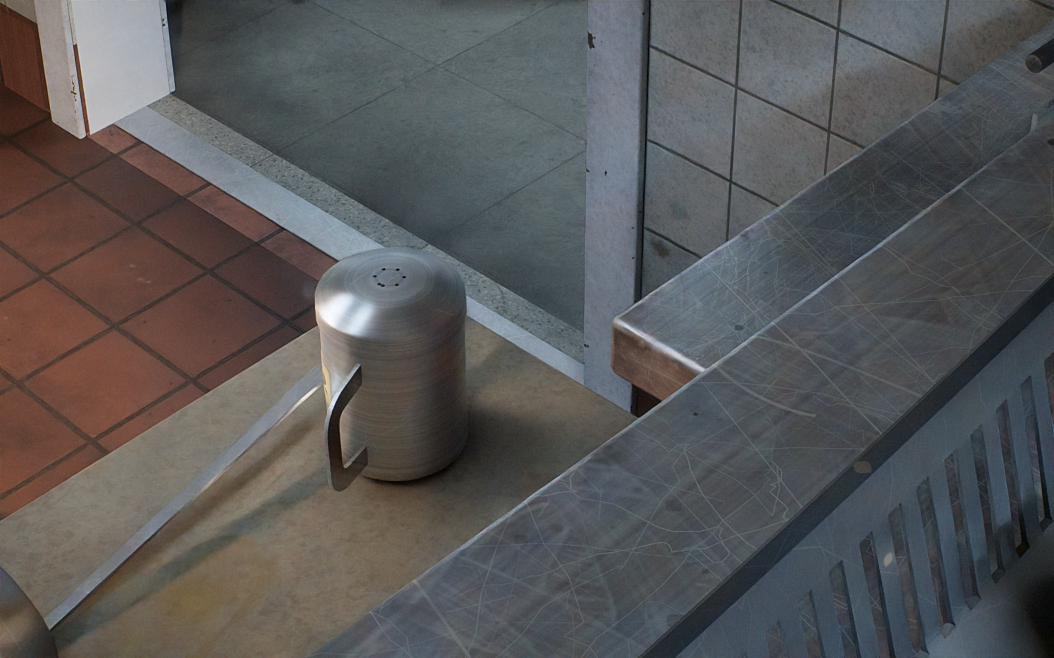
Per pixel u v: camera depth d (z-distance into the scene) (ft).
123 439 7.907
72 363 8.260
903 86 5.885
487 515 3.344
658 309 3.752
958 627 1.449
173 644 3.125
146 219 9.013
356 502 3.368
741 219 6.647
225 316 8.483
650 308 3.754
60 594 3.205
